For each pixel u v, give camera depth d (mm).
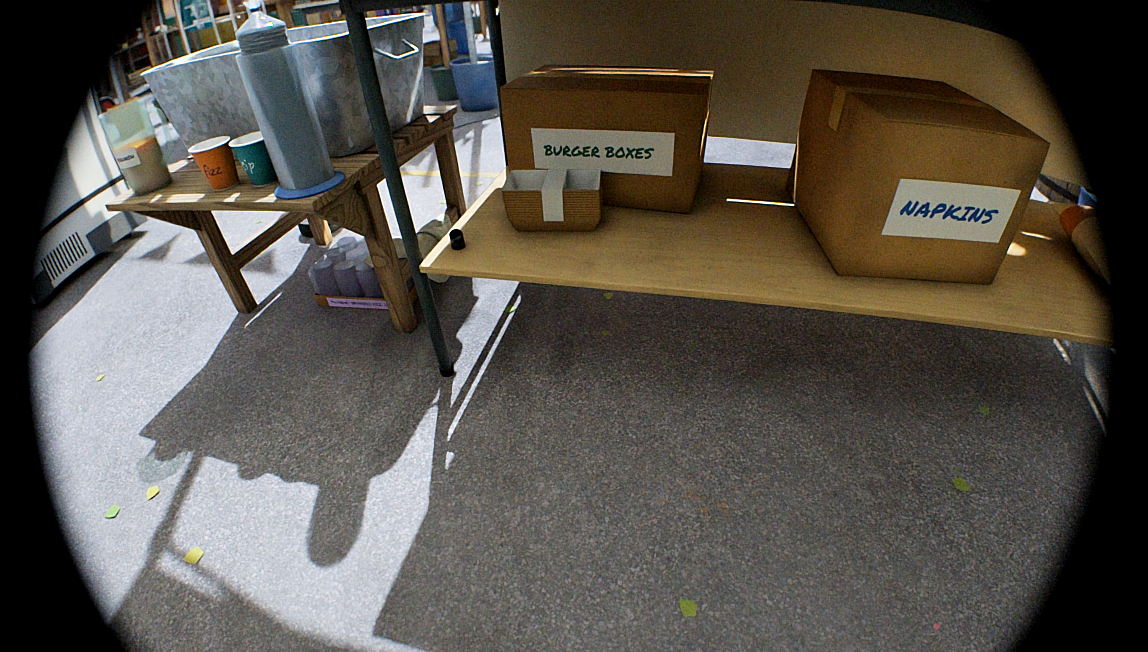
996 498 769
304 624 667
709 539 760
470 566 740
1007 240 709
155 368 1136
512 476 868
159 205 865
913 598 657
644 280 809
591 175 969
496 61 1149
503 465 887
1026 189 651
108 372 1130
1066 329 668
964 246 729
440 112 1203
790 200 1039
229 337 1225
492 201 1086
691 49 1112
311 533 786
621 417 966
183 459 910
